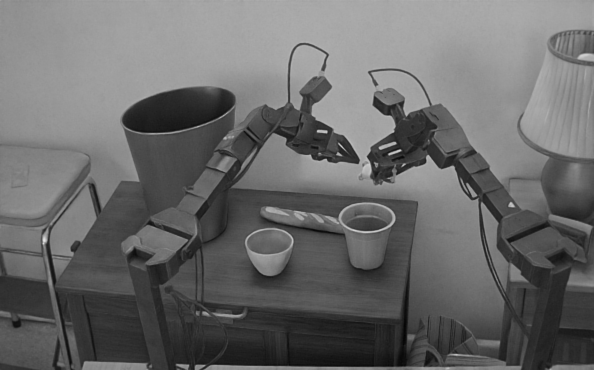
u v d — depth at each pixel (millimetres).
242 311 2055
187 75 2372
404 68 2266
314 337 2067
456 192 2412
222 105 2211
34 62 2425
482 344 2626
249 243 2100
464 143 1653
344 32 2246
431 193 2426
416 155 1789
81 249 2194
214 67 2349
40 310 2501
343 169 2434
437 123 1670
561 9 2124
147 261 1529
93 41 2367
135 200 2370
